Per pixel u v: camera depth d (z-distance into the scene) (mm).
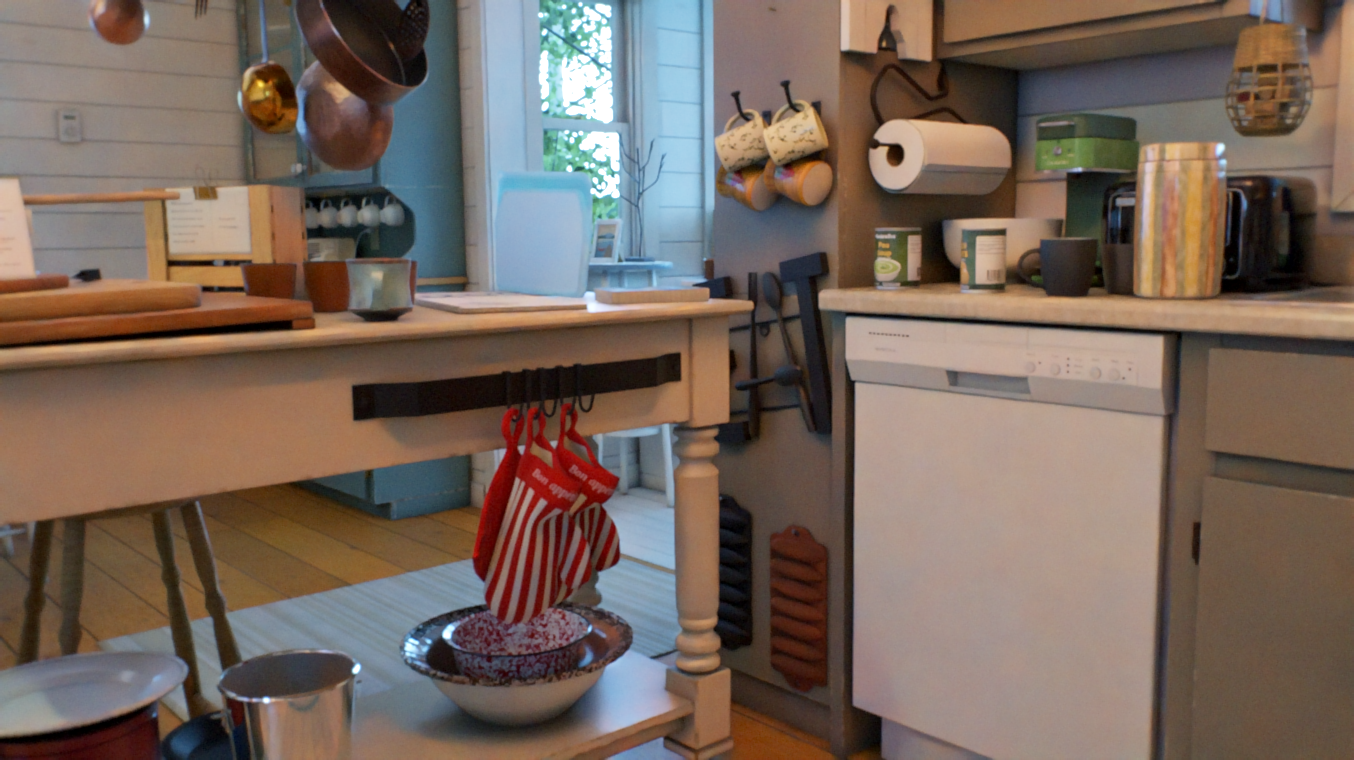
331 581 3453
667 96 4642
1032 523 1887
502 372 1688
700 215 4814
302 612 3152
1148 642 1755
